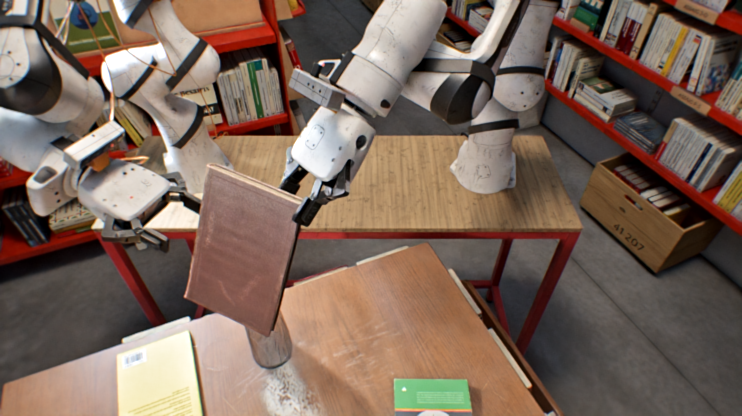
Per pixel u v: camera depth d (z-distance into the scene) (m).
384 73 0.607
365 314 0.998
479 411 0.849
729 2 1.609
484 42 0.665
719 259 2.168
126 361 0.907
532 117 2.970
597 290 2.095
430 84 0.664
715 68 1.747
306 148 0.651
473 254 2.249
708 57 1.714
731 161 1.813
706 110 1.748
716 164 1.795
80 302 2.052
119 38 1.715
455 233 1.184
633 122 2.144
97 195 0.682
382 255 1.146
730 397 1.742
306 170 0.682
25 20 0.631
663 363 1.842
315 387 0.882
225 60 1.968
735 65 1.872
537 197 1.248
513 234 1.186
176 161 1.207
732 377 1.799
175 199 0.759
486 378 0.895
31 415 0.844
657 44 1.890
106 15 1.672
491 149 1.174
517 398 0.866
